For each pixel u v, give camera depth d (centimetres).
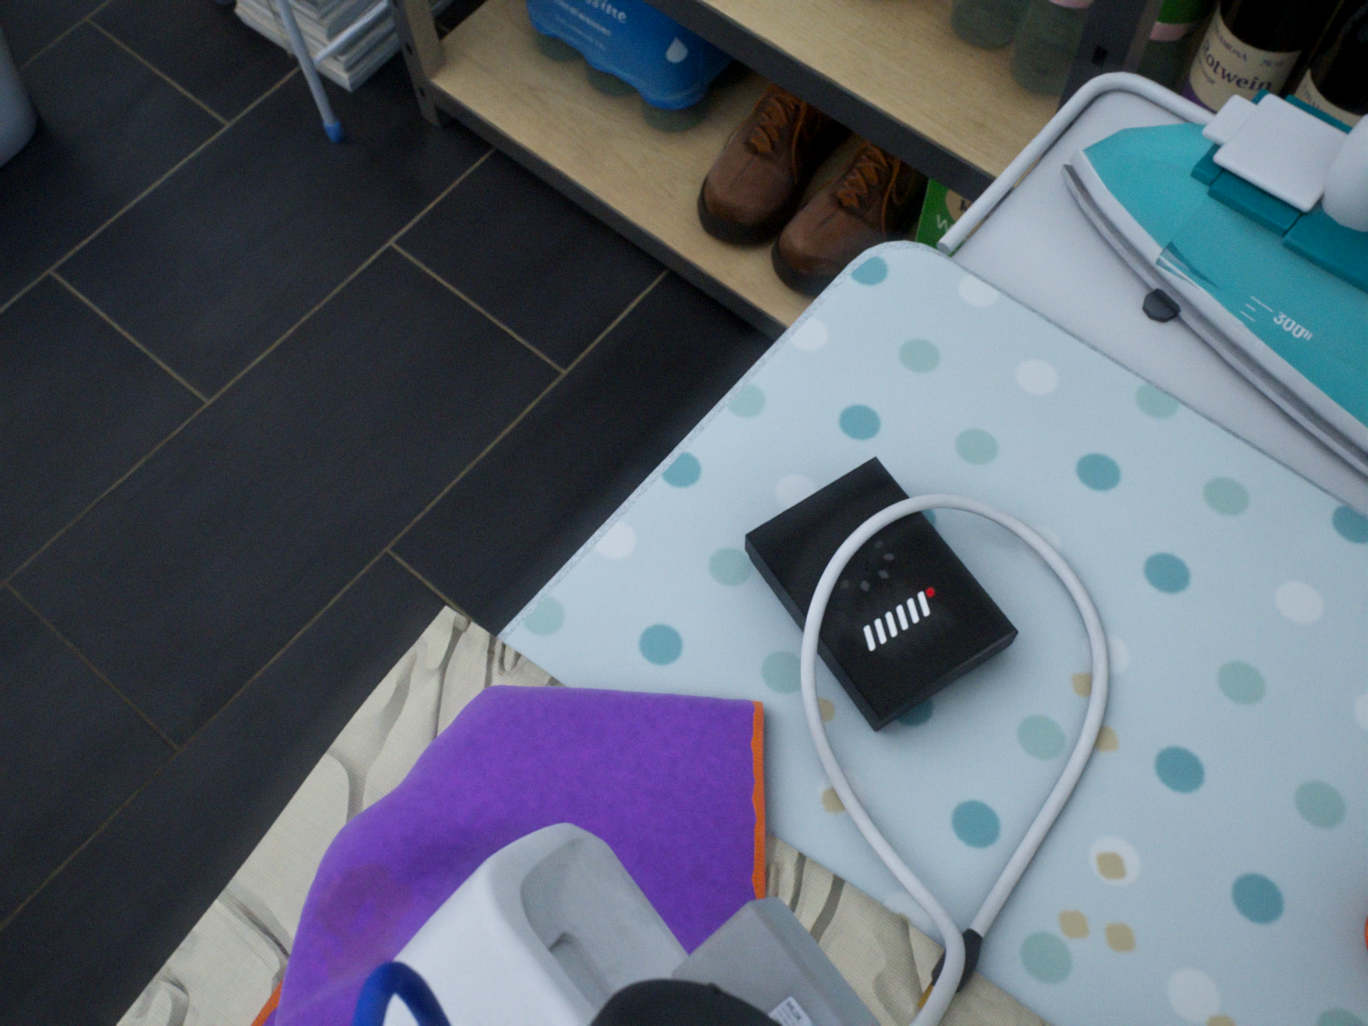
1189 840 47.2
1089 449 54.0
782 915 28.2
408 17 158.4
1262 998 44.9
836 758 49.0
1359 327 50.8
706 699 49.1
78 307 166.4
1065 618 50.9
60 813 139.1
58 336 164.6
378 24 175.9
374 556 149.9
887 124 111.0
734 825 46.8
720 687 50.4
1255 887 46.5
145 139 177.4
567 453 154.4
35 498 155.1
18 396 161.2
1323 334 52.0
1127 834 47.4
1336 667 49.6
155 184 174.1
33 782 140.6
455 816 45.9
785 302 151.3
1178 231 55.7
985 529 52.7
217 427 158.1
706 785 47.2
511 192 171.1
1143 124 62.9
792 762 49.0
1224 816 47.5
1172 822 47.5
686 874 46.2
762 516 53.4
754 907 27.2
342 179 173.2
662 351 159.8
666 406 156.5
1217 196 51.8
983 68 111.6
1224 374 57.0
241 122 178.0
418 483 153.6
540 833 33.4
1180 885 46.6
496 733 47.4
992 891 46.2
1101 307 58.7
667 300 162.9
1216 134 52.1
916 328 56.8
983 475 53.7
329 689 143.4
